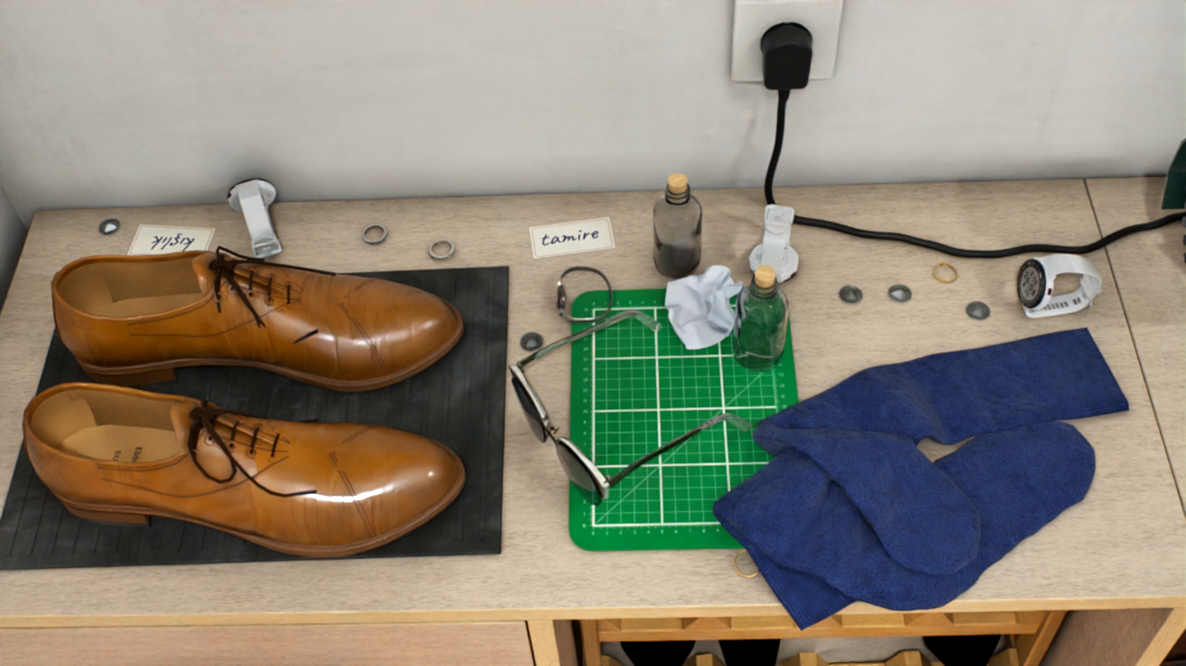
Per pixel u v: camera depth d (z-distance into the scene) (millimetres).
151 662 1019
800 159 1152
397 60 1064
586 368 1063
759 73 1063
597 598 945
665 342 1075
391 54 1059
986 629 1204
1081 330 1057
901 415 996
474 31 1040
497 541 972
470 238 1156
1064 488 972
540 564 963
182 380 1072
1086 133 1126
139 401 979
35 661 1019
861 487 941
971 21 1031
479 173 1166
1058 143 1136
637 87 1087
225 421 942
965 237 1131
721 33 1042
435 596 952
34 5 1019
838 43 1049
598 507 986
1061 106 1102
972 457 991
